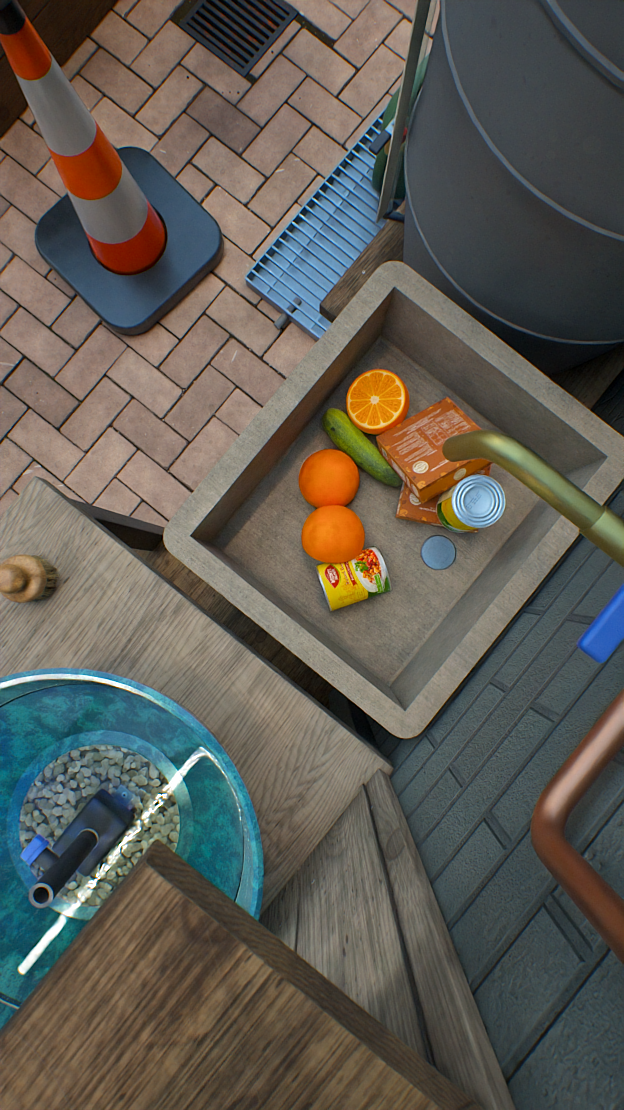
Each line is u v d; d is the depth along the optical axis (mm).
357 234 1544
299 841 766
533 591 795
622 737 385
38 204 1592
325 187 1577
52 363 1577
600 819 386
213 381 1577
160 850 270
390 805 646
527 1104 292
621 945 265
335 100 1606
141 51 1612
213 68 1608
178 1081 251
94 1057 251
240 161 1599
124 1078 251
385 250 1141
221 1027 252
